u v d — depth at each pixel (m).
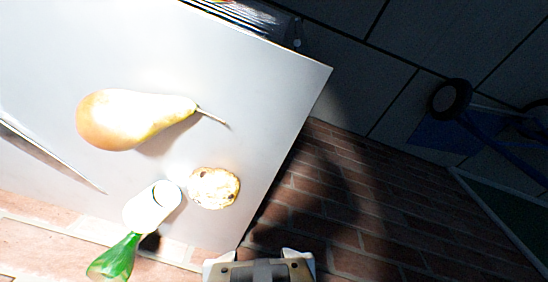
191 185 0.291
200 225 0.387
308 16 0.917
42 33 0.218
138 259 0.386
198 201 0.299
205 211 0.361
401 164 1.101
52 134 0.299
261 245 0.490
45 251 0.351
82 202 0.389
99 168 0.329
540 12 0.819
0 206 0.379
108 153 0.308
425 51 0.939
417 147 1.218
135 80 0.236
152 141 0.285
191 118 0.256
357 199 0.747
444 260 0.655
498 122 1.072
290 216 0.588
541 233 1.034
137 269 0.374
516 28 0.856
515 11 0.826
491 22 0.854
